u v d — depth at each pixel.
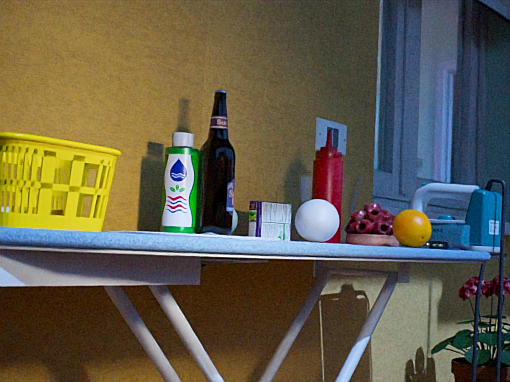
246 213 1.610
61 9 1.264
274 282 1.678
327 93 1.834
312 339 1.782
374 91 1.993
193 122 1.495
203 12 1.518
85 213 1.299
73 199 0.940
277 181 1.689
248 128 1.617
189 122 1.487
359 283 1.933
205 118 1.520
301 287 1.751
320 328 1.806
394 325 2.061
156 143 1.422
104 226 1.329
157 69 1.425
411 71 2.629
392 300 2.054
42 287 1.233
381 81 2.586
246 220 1.610
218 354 1.543
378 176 2.480
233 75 1.583
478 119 3.041
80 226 0.954
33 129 1.223
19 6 1.204
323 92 1.822
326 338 1.824
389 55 2.590
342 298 1.876
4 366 1.179
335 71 1.860
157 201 1.423
